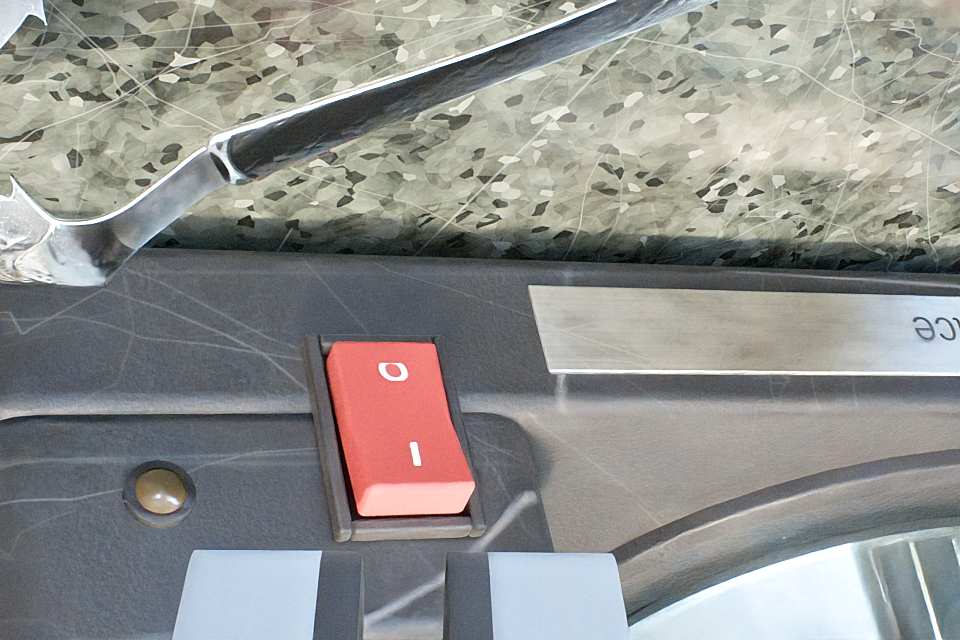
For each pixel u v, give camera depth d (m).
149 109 0.250
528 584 0.069
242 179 0.198
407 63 0.254
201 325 0.259
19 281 0.196
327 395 0.257
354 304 0.271
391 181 0.276
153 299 0.259
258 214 0.276
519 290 0.284
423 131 0.267
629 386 0.281
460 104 0.264
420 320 0.274
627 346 0.285
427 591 0.248
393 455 0.250
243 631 0.066
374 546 0.249
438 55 0.253
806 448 0.303
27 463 0.238
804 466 0.309
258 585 0.069
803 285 0.307
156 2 0.233
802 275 0.309
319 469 0.253
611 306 0.288
